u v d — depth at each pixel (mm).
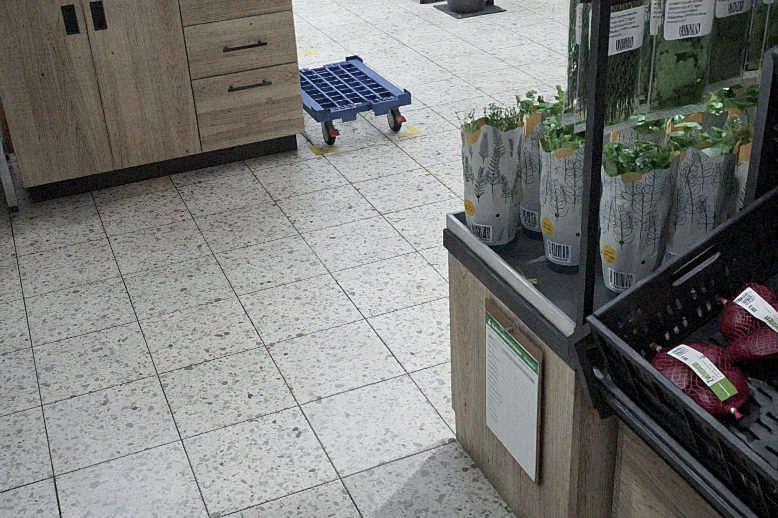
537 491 1909
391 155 3815
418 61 4871
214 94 3615
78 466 2264
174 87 3545
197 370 2583
